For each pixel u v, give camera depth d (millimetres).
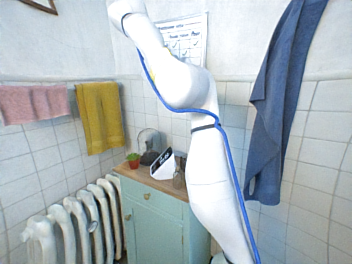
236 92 847
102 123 1113
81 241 1009
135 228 1102
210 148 347
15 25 847
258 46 753
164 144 1187
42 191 998
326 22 654
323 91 690
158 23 959
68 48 987
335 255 841
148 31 423
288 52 645
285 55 648
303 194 819
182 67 332
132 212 1061
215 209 318
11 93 778
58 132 1003
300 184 812
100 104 1089
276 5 699
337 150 720
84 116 1019
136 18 452
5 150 864
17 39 850
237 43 791
